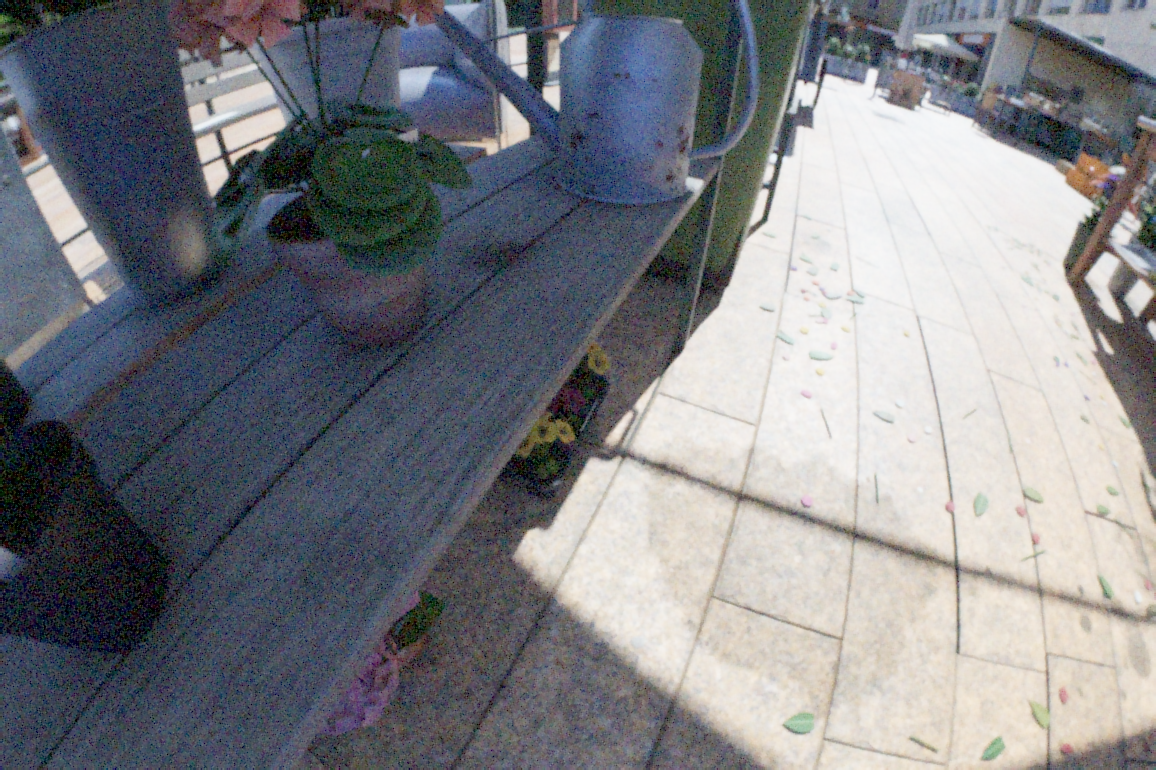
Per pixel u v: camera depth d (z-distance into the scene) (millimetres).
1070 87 5923
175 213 358
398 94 587
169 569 177
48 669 113
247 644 158
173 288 394
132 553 147
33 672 108
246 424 257
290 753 131
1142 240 1244
